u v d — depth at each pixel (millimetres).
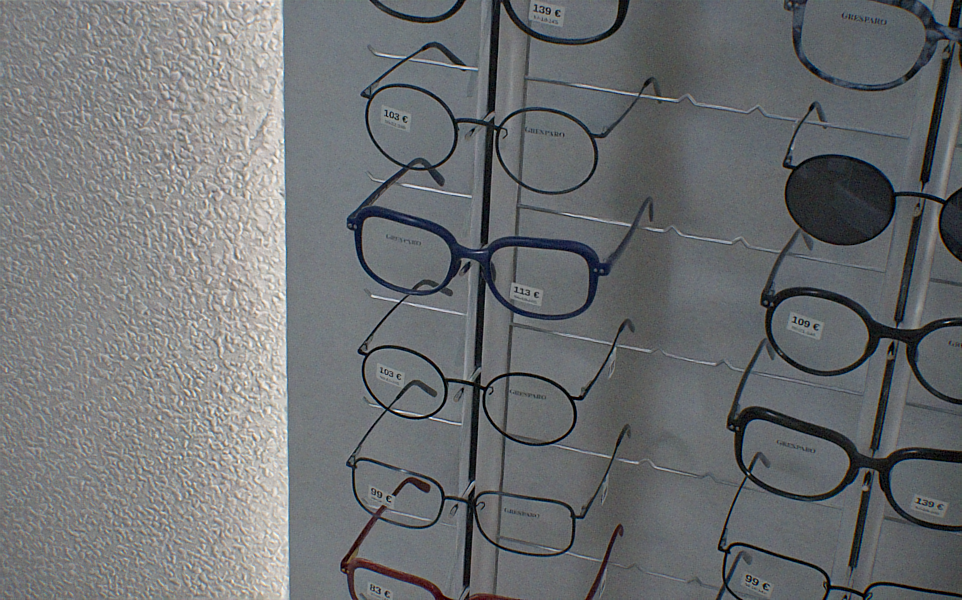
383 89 814
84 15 1156
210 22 1125
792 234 954
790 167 764
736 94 929
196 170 1181
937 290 940
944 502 812
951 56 738
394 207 1035
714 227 969
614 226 990
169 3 1129
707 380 1015
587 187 985
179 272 1226
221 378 1257
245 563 1331
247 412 1263
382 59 993
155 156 1188
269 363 1235
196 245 1210
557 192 809
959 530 819
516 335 1046
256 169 1164
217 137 1163
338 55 1001
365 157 1026
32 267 1271
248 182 1171
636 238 989
